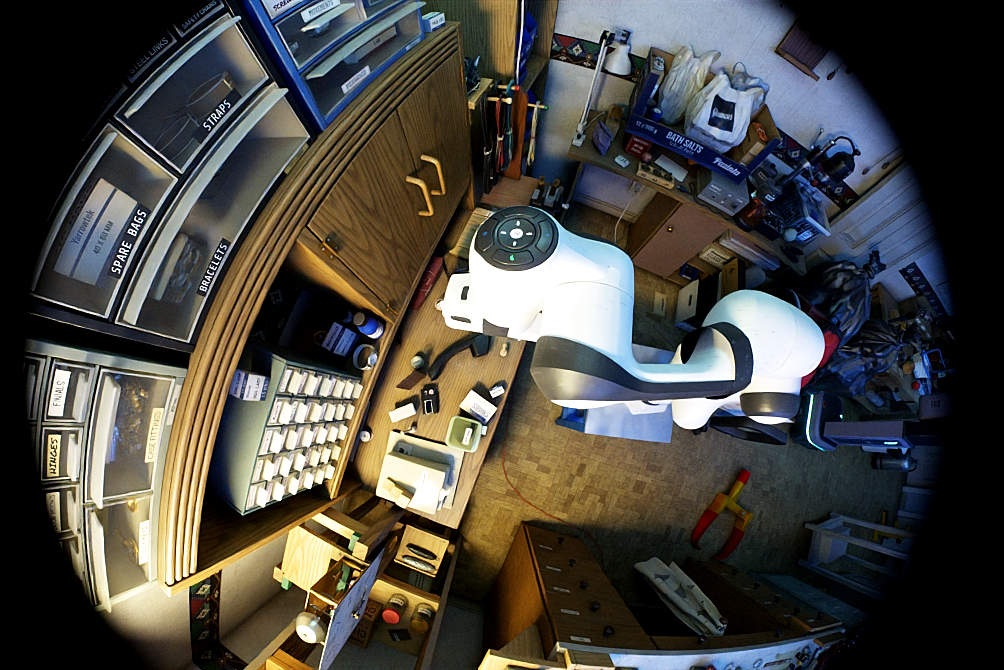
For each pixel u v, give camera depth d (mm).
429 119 420
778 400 297
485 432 740
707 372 234
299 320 678
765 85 493
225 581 518
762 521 1316
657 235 1250
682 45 567
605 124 900
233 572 555
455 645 929
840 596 880
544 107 634
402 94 320
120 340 153
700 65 558
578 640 516
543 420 1468
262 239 234
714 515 1275
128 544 151
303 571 515
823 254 890
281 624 673
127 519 164
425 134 434
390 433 786
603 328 225
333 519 581
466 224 917
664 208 1166
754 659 421
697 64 560
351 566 509
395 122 343
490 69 581
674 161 953
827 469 1349
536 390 1495
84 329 115
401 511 779
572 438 1450
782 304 228
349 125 268
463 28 465
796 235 830
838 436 1038
